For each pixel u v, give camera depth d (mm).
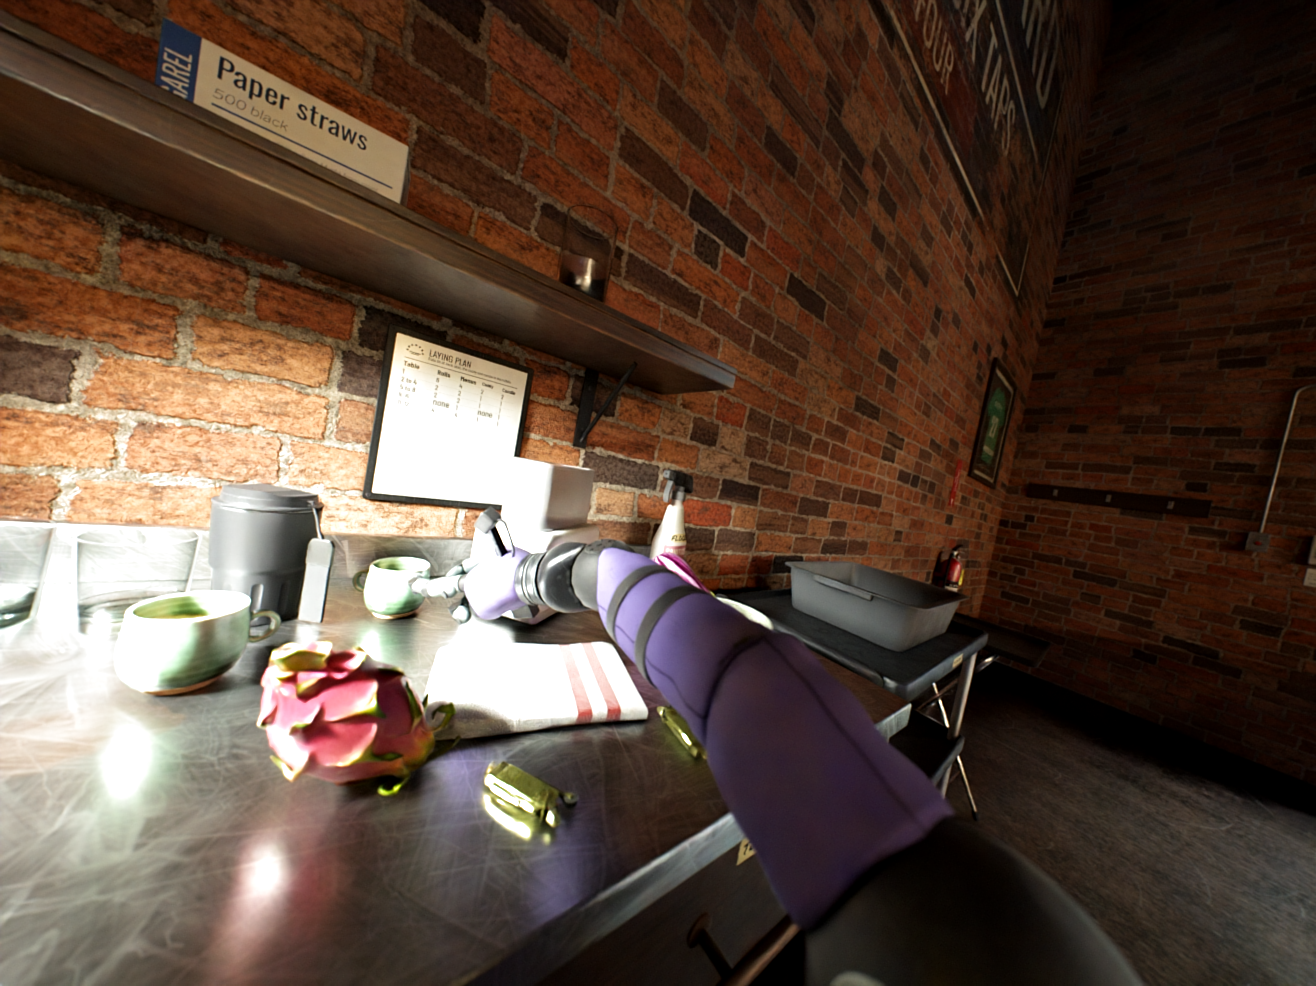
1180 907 1353
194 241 478
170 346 479
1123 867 1482
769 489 1265
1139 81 2959
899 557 2039
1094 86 3092
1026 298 2792
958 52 1613
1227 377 2490
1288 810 2085
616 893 235
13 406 420
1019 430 3254
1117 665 2700
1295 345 2317
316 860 218
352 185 386
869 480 1695
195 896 193
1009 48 1933
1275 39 2503
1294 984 1161
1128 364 2829
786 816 146
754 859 363
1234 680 2341
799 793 147
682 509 828
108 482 466
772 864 146
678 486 821
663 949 297
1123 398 2828
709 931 334
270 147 350
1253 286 2456
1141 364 2780
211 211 421
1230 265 2533
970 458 2539
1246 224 2504
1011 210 2313
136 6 430
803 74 1081
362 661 270
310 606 455
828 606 1063
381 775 275
